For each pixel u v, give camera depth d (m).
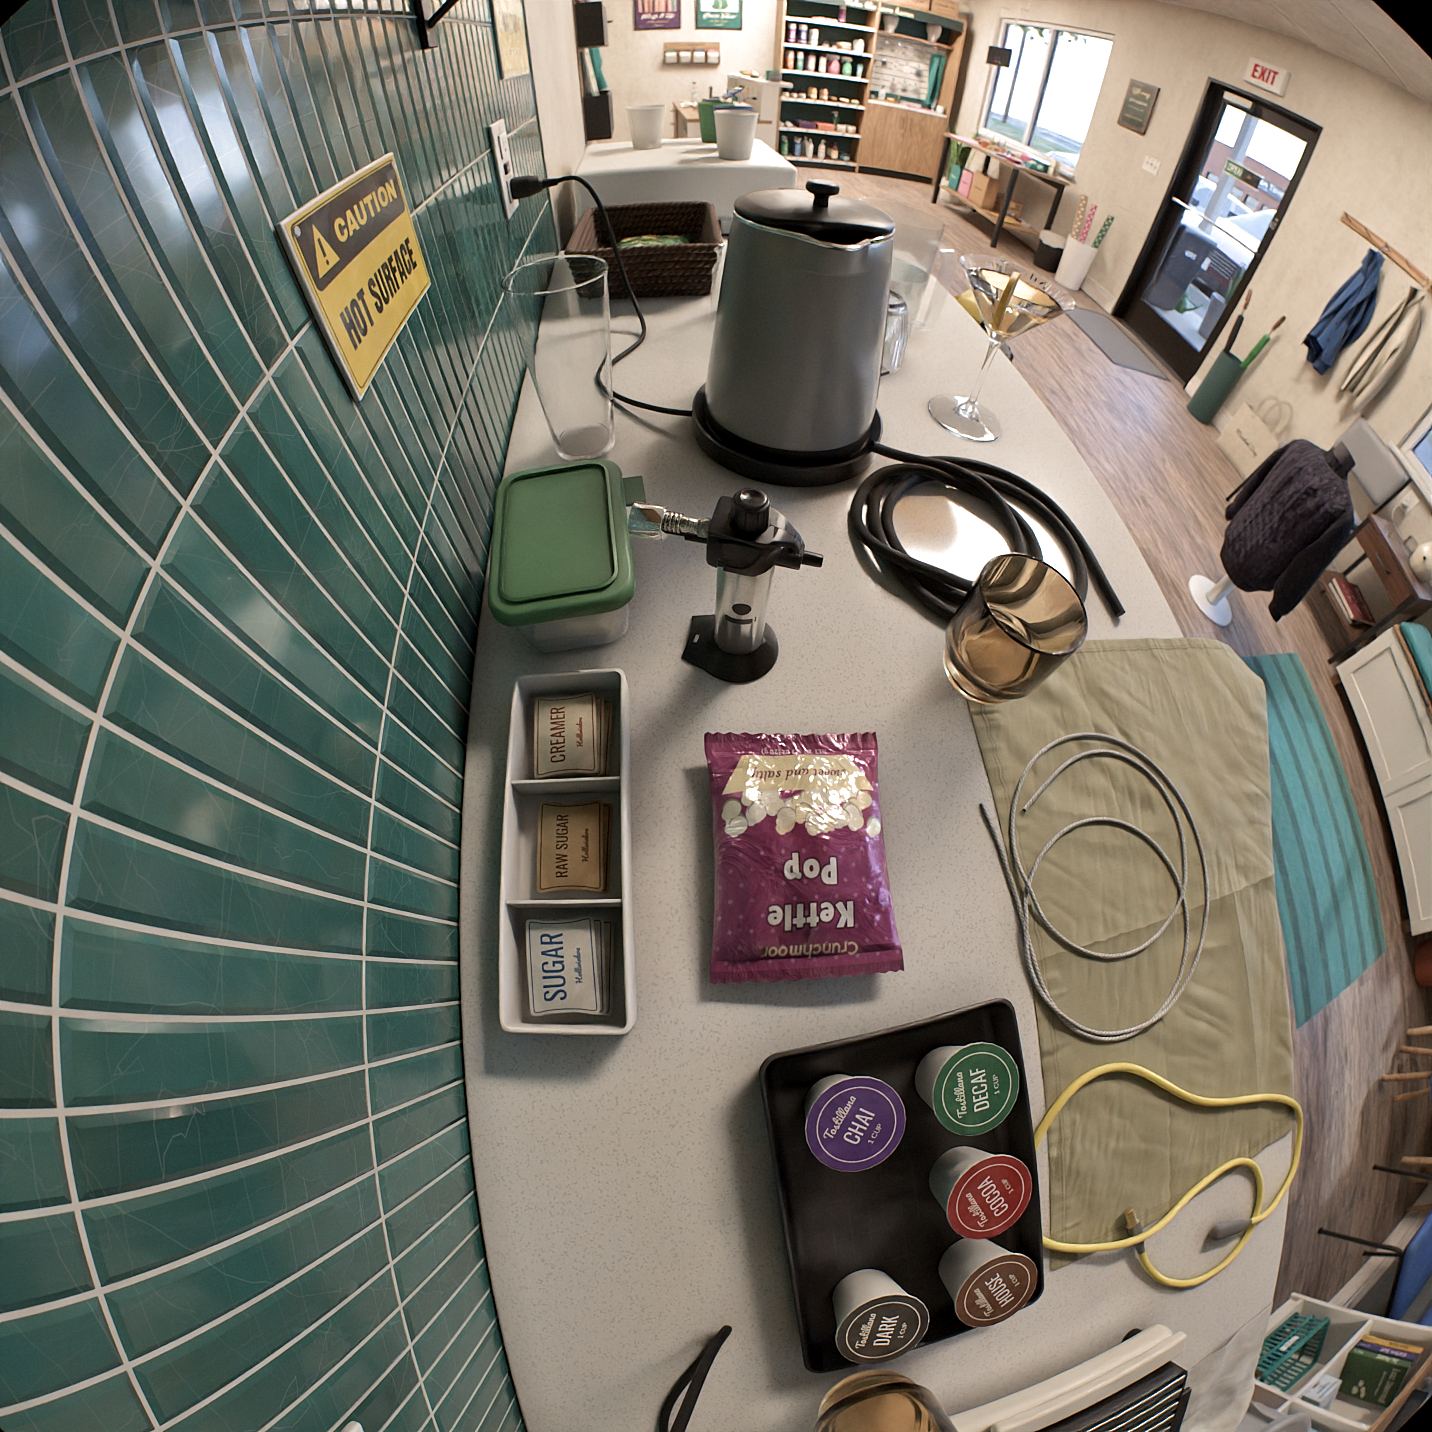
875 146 3.596
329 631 0.207
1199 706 0.370
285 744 0.175
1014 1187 0.203
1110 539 0.445
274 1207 0.106
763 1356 0.197
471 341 0.371
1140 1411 0.099
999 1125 0.254
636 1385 0.186
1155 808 0.335
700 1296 0.218
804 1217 0.238
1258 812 0.327
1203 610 1.539
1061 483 0.475
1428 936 0.954
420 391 0.288
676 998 0.295
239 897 0.138
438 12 0.144
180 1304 0.051
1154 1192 0.220
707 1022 0.289
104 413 0.079
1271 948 0.282
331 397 0.194
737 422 0.424
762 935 0.289
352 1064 0.179
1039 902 0.312
